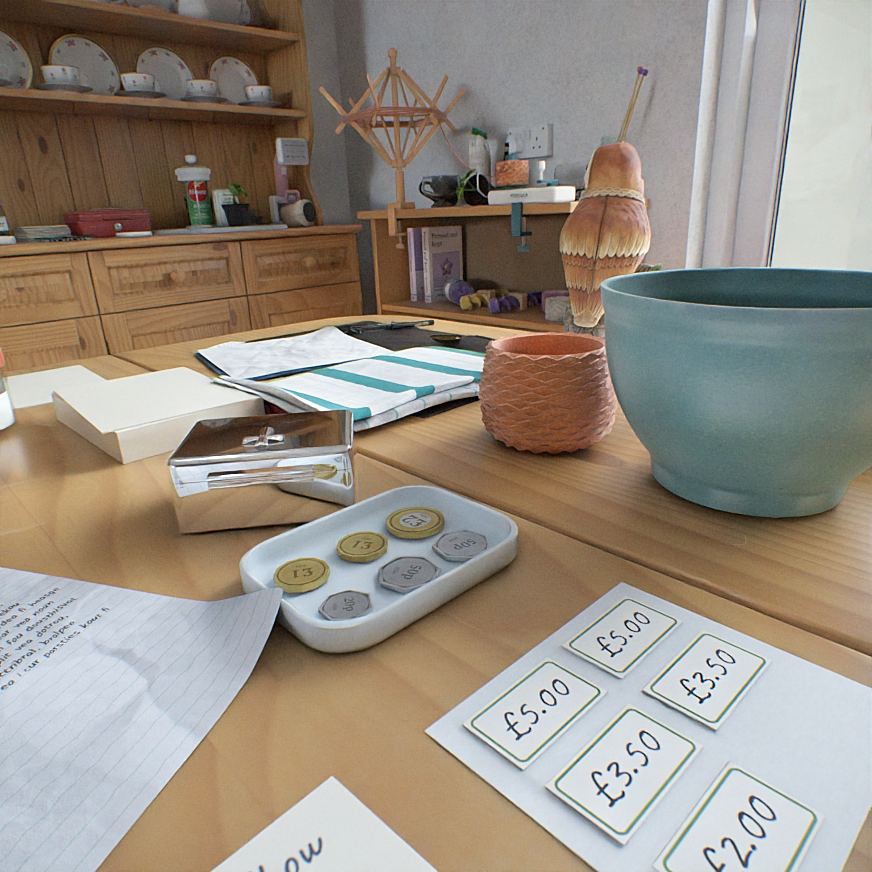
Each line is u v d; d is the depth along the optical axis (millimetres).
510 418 388
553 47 1749
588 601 249
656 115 1594
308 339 776
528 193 1495
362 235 2566
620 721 189
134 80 1773
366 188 2473
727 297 388
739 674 205
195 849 158
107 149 1914
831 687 200
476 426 455
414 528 299
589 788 168
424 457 402
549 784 170
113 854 158
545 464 383
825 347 246
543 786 170
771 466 280
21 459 429
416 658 222
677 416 289
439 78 2069
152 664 223
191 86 1897
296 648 230
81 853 157
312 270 2034
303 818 164
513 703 198
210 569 284
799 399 256
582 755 178
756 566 268
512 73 1865
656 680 204
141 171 1991
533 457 394
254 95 2019
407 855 154
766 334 249
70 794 174
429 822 162
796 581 257
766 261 1653
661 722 188
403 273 2116
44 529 328
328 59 2375
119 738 192
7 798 174
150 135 1986
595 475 365
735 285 386
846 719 188
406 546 290
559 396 373
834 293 359
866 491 331
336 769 179
